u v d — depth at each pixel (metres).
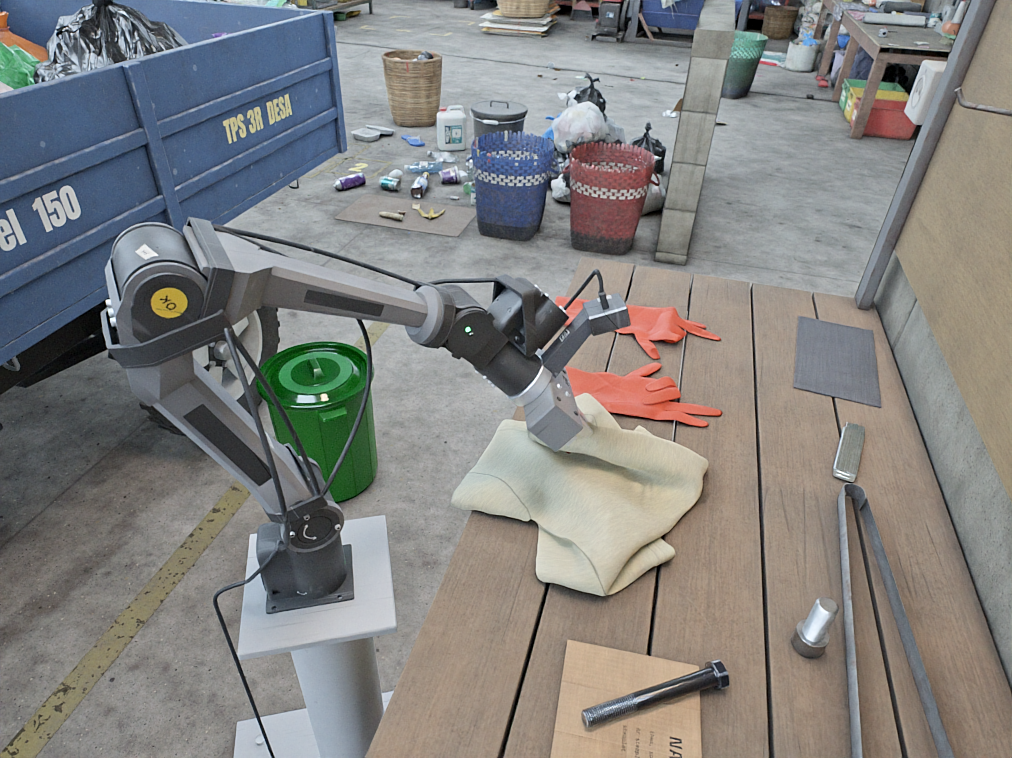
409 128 4.801
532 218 3.225
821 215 3.707
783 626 0.671
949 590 0.713
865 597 0.703
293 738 1.325
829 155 4.612
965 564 0.743
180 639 1.503
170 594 1.597
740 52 5.581
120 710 1.371
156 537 1.735
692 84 2.687
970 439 0.797
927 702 0.604
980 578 0.719
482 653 0.637
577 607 0.682
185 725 1.351
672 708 0.596
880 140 4.955
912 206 1.085
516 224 3.229
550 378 0.722
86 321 1.750
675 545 0.752
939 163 1.005
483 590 0.694
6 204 1.186
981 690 0.623
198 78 1.582
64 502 1.821
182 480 1.903
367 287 0.584
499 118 4.036
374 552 0.795
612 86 6.073
